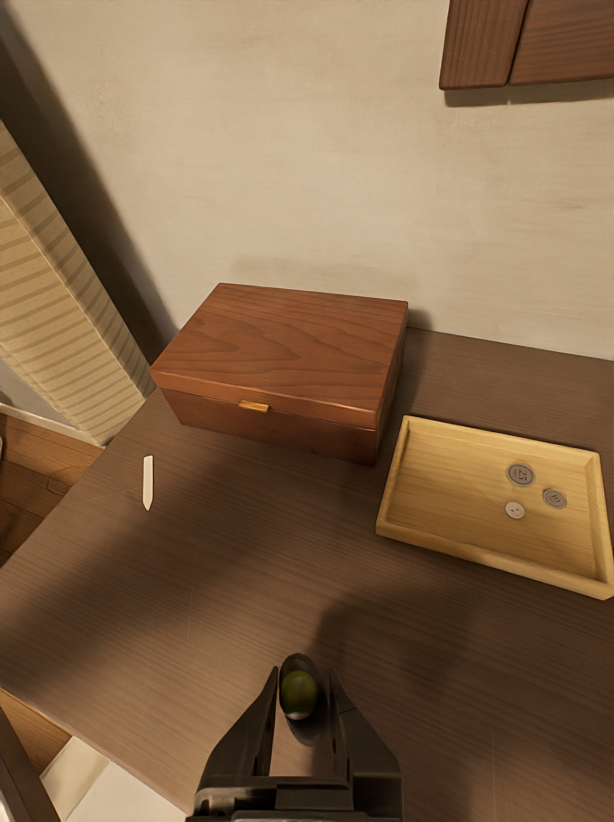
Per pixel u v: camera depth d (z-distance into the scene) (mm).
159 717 263
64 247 486
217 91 383
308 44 329
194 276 591
